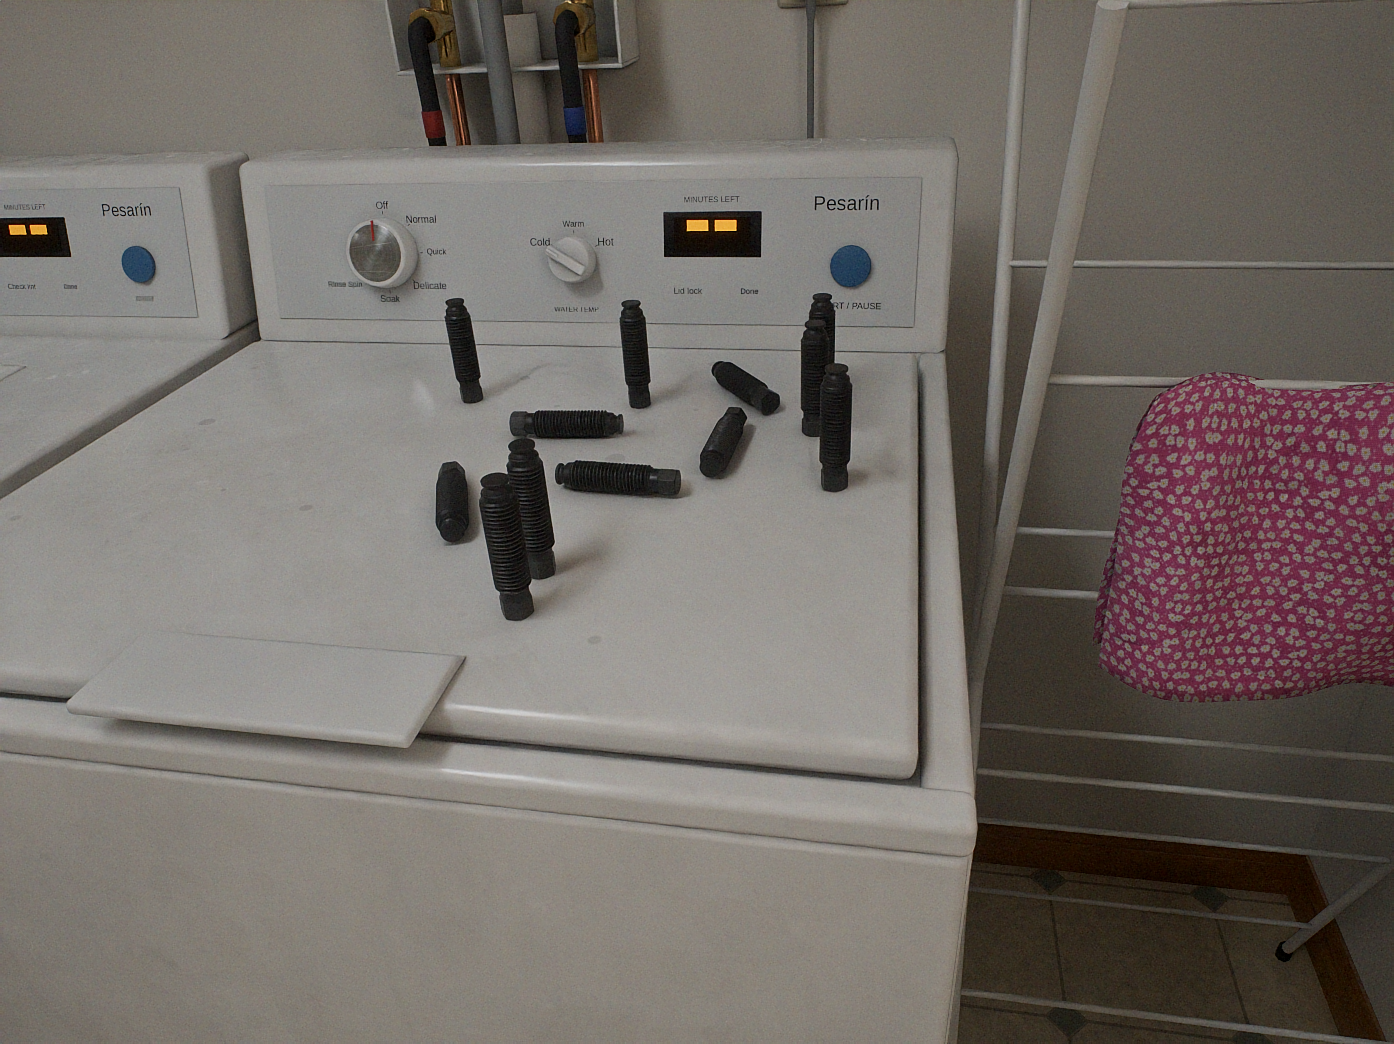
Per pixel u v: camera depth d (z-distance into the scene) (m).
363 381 0.846
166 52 1.118
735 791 0.438
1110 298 1.068
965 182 1.035
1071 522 1.212
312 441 0.744
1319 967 1.322
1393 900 1.165
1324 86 0.932
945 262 0.860
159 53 1.120
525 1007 0.542
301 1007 0.586
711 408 0.761
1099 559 1.230
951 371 1.142
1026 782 1.435
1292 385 0.597
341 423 0.771
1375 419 0.587
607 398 0.788
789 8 0.982
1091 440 1.153
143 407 0.901
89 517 0.656
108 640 0.533
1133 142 0.987
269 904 0.537
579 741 0.466
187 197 0.975
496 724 0.471
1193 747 1.350
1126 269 1.050
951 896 0.437
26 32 1.136
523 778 0.452
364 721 0.454
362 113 1.113
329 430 0.760
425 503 0.650
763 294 0.895
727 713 0.459
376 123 1.116
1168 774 1.381
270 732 0.458
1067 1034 1.275
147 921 0.569
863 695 0.465
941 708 0.478
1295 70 0.930
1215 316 1.057
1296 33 0.915
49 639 0.536
